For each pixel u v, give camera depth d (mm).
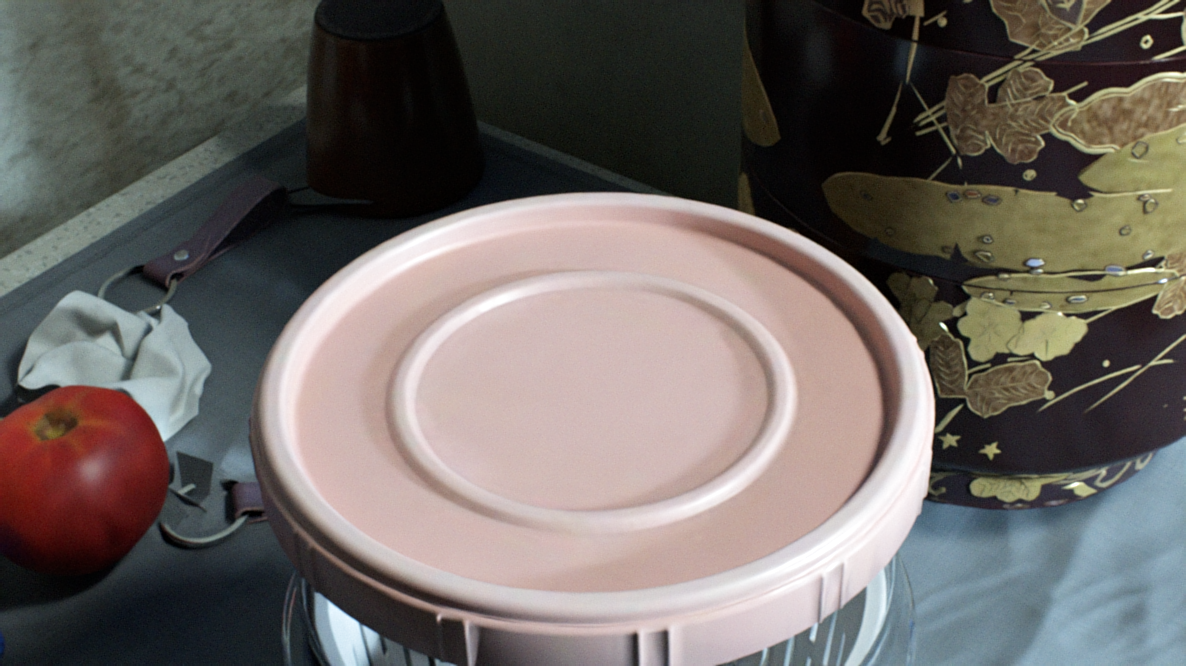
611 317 436
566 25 852
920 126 502
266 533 605
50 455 556
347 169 748
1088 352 536
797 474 388
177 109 842
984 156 499
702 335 429
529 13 863
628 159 871
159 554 598
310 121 755
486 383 417
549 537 374
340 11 742
